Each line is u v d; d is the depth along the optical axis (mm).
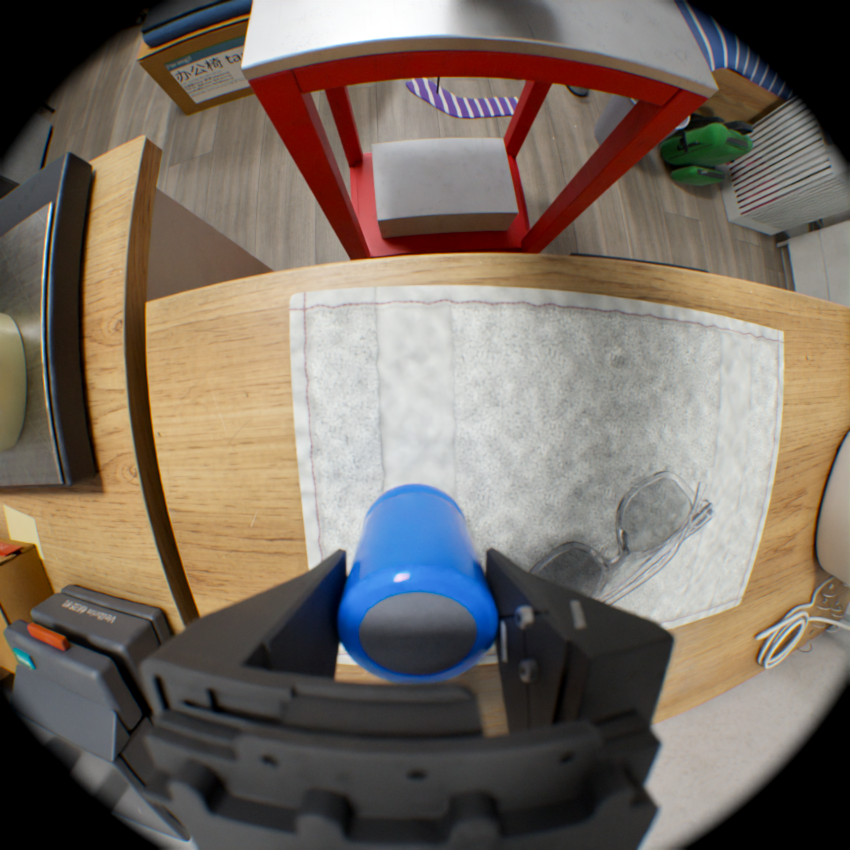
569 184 445
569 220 526
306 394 180
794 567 214
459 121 873
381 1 150
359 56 174
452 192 614
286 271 175
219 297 176
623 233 929
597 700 50
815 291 784
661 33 152
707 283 179
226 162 869
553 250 937
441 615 98
